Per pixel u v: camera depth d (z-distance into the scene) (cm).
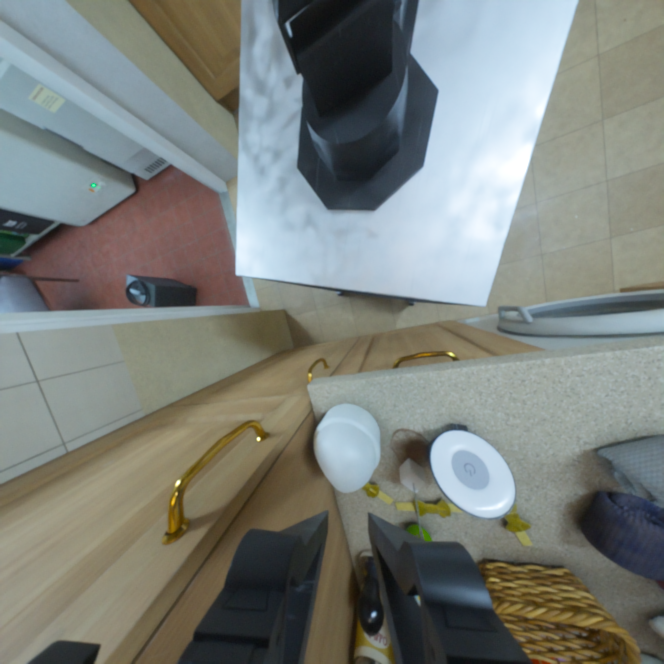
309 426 36.6
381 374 35.0
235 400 49.9
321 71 18.7
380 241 31.0
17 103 91.1
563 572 29.8
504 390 28.7
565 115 83.5
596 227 86.8
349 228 32.0
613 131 80.5
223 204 137.0
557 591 28.0
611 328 43.5
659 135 77.2
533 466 29.4
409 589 6.3
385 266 31.4
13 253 202.4
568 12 21.5
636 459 23.2
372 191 29.3
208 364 76.5
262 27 30.4
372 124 21.7
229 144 114.9
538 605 27.3
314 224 33.5
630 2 73.7
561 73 81.7
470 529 33.9
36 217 165.3
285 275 36.7
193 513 19.1
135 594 13.6
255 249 37.5
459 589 5.5
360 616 33.5
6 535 22.0
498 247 26.9
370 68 19.5
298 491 29.8
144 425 46.7
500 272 99.4
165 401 60.7
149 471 27.9
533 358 27.6
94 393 47.2
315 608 28.4
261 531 6.9
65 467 35.0
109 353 51.0
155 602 13.1
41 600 14.8
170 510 17.3
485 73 24.2
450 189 27.3
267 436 29.3
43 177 127.2
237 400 49.7
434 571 5.8
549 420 27.7
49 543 19.6
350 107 22.0
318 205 32.7
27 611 14.3
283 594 5.5
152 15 77.5
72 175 130.2
